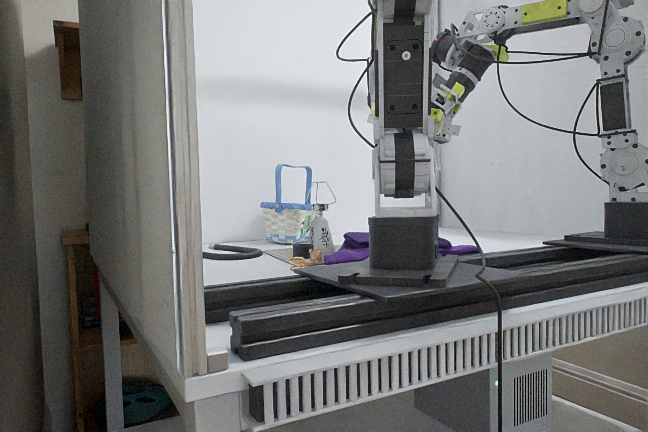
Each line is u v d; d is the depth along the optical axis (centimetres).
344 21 172.6
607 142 91.7
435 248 66.4
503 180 167.2
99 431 166.7
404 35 62.1
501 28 102.7
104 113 82.4
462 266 70.2
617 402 183.5
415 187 64.7
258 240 159.1
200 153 150.5
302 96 166.1
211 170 152.5
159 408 168.5
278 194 140.9
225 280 89.6
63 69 166.0
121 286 73.3
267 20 158.9
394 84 64.0
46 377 176.8
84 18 113.1
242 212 157.7
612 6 89.9
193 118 42.3
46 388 176.9
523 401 125.9
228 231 155.9
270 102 160.5
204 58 150.1
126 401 165.0
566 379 202.3
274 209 142.7
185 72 42.2
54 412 177.0
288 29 162.6
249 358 46.9
